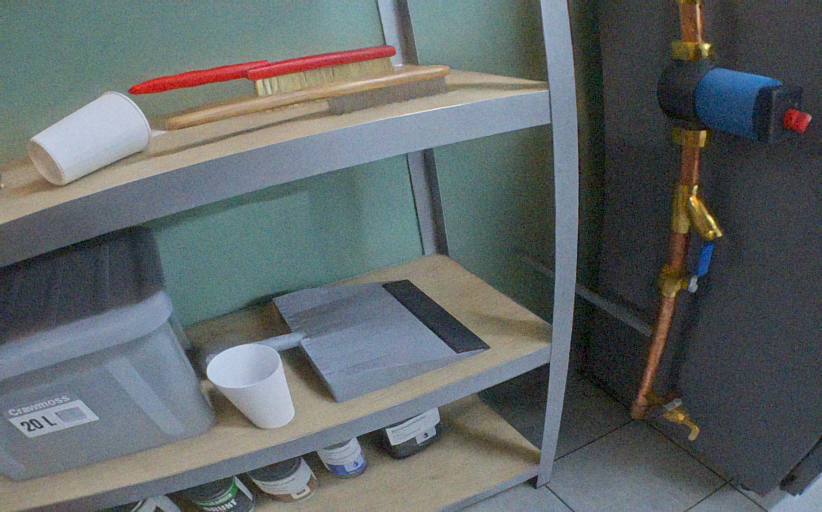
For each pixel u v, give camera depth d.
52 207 0.360
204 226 0.786
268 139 0.431
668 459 0.998
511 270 1.111
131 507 0.752
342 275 0.940
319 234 0.879
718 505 0.849
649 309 0.949
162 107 0.665
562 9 0.448
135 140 0.435
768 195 0.618
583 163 1.041
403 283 0.899
